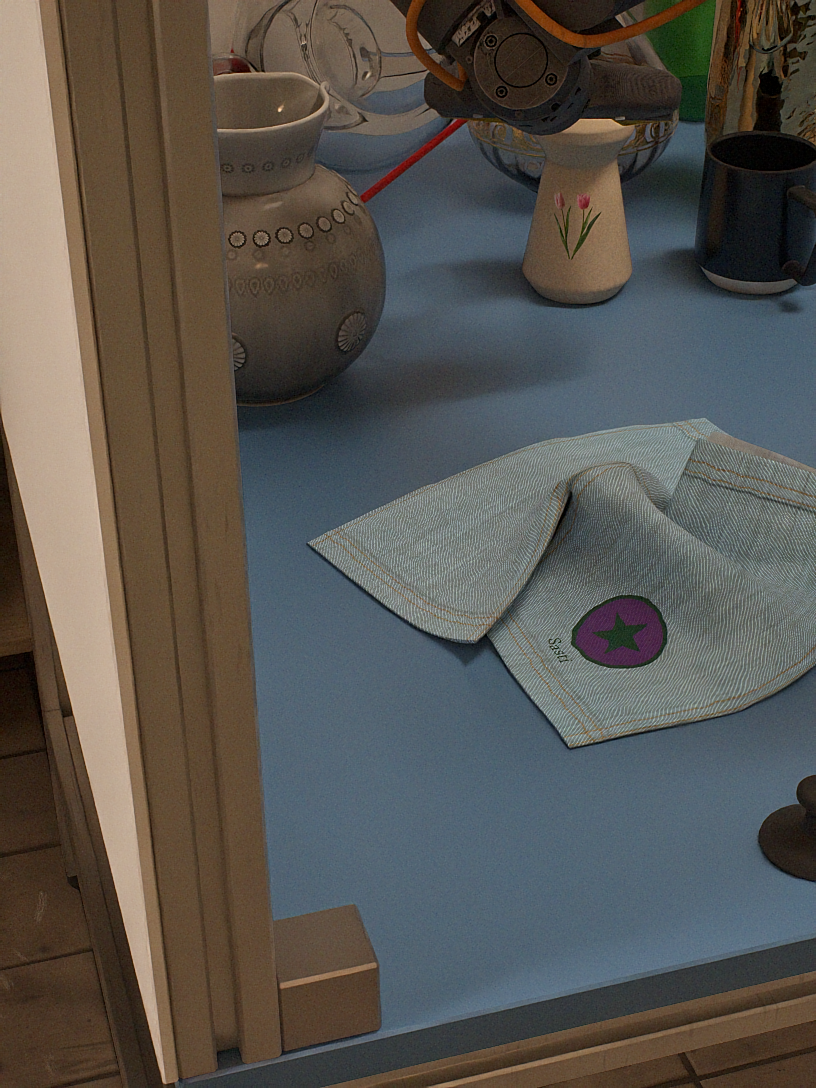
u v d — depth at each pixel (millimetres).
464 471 1100
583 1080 1663
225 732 649
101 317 559
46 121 534
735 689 920
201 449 591
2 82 679
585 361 1220
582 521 983
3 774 2021
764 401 1173
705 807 858
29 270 704
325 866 829
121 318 561
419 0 975
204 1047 723
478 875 823
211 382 580
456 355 1230
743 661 928
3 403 1110
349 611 990
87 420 575
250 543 1046
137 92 537
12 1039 1710
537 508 1031
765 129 1345
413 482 1098
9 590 2027
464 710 919
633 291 1306
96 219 543
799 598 969
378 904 809
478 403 1176
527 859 831
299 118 1154
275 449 1131
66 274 552
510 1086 800
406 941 790
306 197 1118
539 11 937
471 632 952
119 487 589
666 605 952
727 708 914
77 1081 1673
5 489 2200
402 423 1156
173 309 574
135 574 607
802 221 1269
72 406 612
